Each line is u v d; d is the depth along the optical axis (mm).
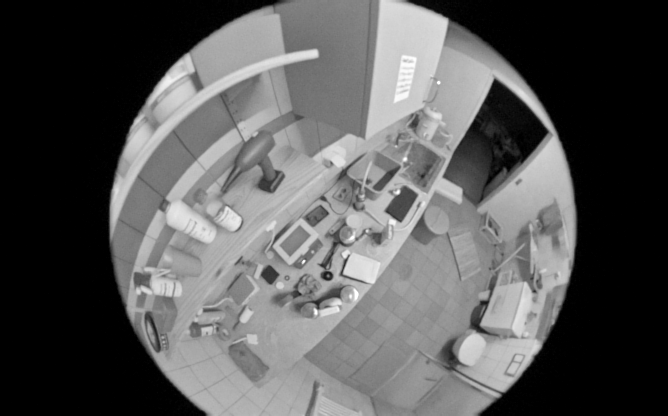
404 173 1388
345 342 1293
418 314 1393
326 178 906
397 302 1465
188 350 286
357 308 1451
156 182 157
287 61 115
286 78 279
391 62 165
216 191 370
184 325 213
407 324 1354
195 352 321
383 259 796
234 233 345
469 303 1375
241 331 604
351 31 99
